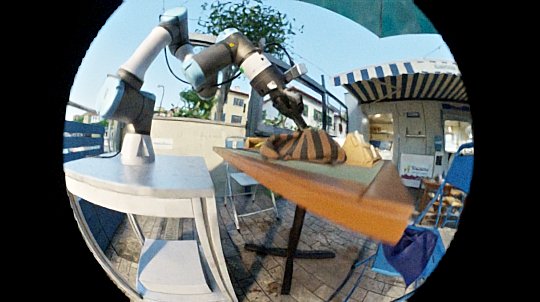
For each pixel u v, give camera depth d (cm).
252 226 94.9
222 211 113.5
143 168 16.9
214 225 16.5
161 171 18.7
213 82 22.6
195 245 37.5
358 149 20.4
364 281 20.6
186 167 26.3
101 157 9.7
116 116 9.2
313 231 87.5
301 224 55.6
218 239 16.8
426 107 103.6
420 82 71.3
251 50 18.8
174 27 11.6
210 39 111.3
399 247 11.4
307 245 69.7
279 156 23.3
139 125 18.6
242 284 33.7
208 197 16.3
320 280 34.4
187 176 19.7
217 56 16.4
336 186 8.0
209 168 142.7
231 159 29.1
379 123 451.0
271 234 85.2
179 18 10.3
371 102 268.2
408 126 171.2
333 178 10.4
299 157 24.4
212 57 15.9
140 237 23.8
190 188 14.7
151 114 22.5
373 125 490.4
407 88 119.9
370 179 9.6
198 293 15.2
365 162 18.9
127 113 12.2
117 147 60.5
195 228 74.7
